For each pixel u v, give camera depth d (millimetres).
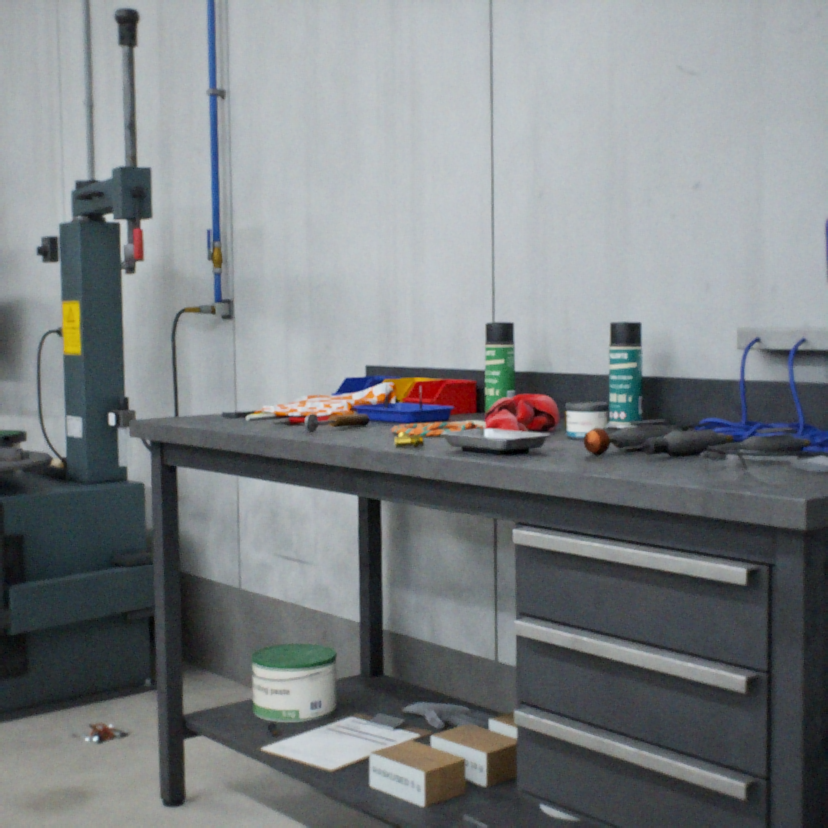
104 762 3432
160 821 3030
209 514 4227
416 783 2564
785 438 2121
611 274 2869
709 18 2634
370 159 3491
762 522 1735
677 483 1849
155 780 3296
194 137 4168
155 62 4329
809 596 1745
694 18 2662
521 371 3045
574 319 2961
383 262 3473
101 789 3238
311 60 3667
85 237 4013
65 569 3928
